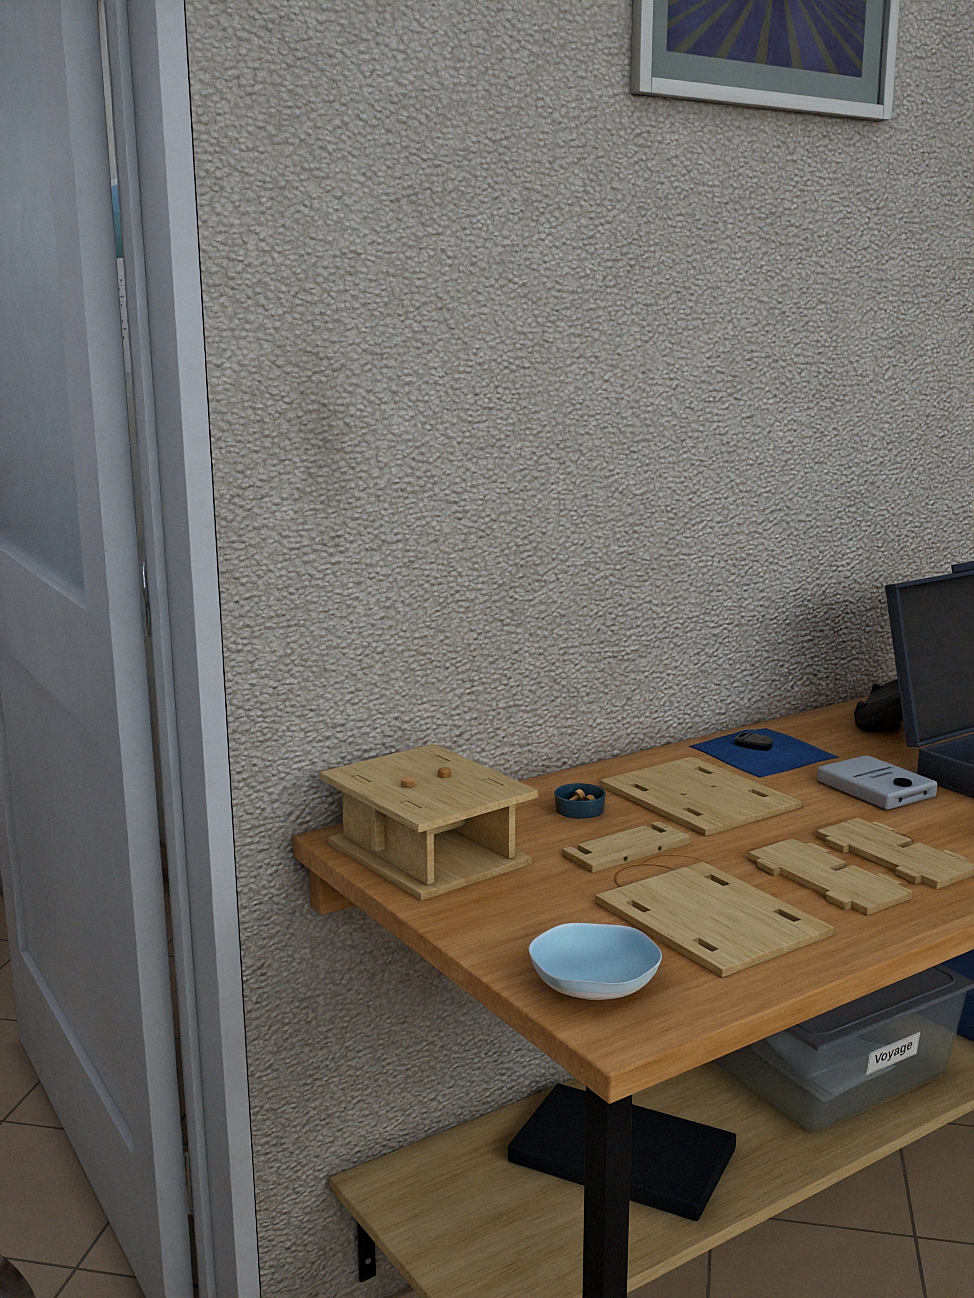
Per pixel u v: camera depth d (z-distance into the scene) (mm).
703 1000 1158
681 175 1644
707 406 1750
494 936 1277
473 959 1232
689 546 1786
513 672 1661
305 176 1368
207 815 1462
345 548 1487
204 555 1394
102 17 2778
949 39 1860
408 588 1546
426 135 1435
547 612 1671
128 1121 1857
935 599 1743
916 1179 2115
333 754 1537
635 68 1560
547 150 1526
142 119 1318
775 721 1937
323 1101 1636
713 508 1796
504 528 1606
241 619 1434
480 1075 1776
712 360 1738
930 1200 2065
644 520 1730
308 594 1473
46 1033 2254
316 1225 1672
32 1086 2377
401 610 1547
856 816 1575
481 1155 1705
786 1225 2010
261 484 1413
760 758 1777
